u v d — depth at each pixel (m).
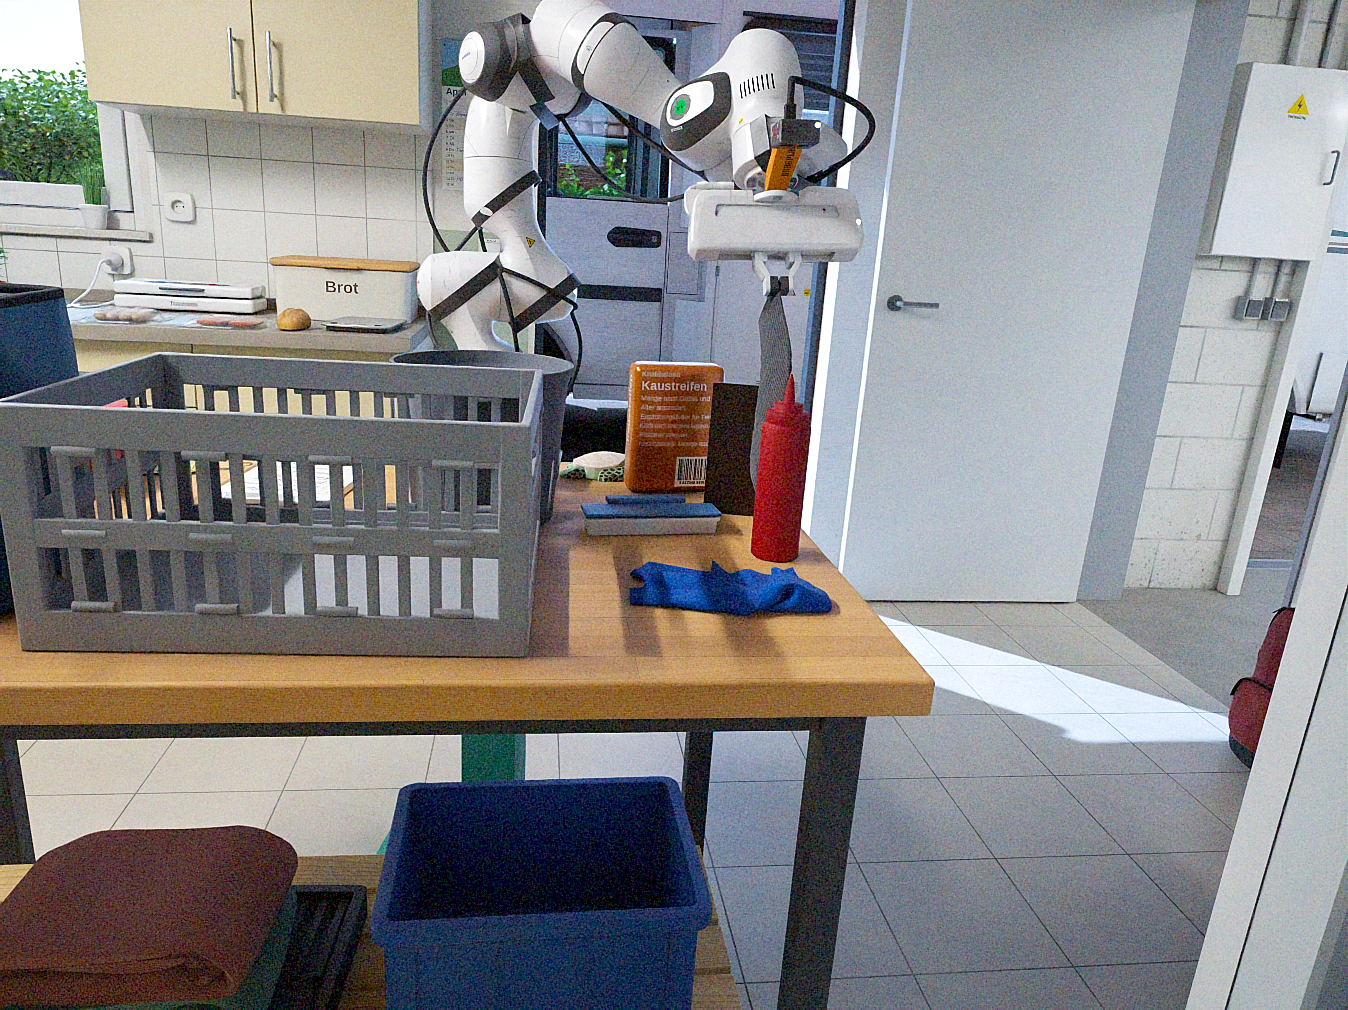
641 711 0.763
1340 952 0.571
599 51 1.225
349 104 2.492
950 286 2.995
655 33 4.436
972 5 2.755
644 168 6.289
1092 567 3.419
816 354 3.325
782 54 1.075
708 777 1.558
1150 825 2.095
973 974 1.631
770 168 1.036
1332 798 0.530
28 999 1.045
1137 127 2.921
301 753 2.170
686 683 0.761
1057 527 3.297
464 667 0.761
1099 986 1.621
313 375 0.984
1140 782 2.266
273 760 2.136
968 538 3.266
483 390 1.005
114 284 2.637
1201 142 3.010
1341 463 0.502
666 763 2.221
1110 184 2.963
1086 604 3.413
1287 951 0.560
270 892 1.180
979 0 2.753
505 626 0.772
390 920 1.104
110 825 1.879
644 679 0.760
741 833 1.978
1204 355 3.361
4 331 0.781
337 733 0.787
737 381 4.736
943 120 2.841
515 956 1.100
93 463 0.706
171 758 2.119
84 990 1.044
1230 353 3.371
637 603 0.906
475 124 1.430
